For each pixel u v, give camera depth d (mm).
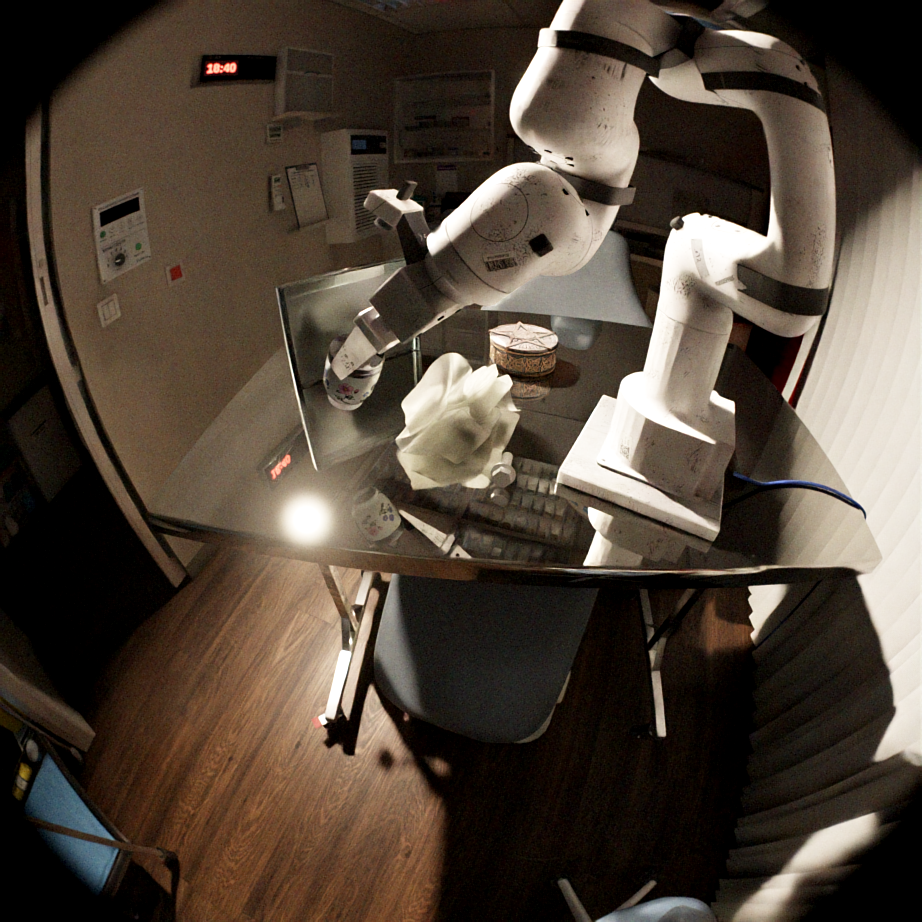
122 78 366
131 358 983
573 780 952
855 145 459
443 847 796
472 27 1420
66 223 535
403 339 310
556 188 222
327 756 999
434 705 942
